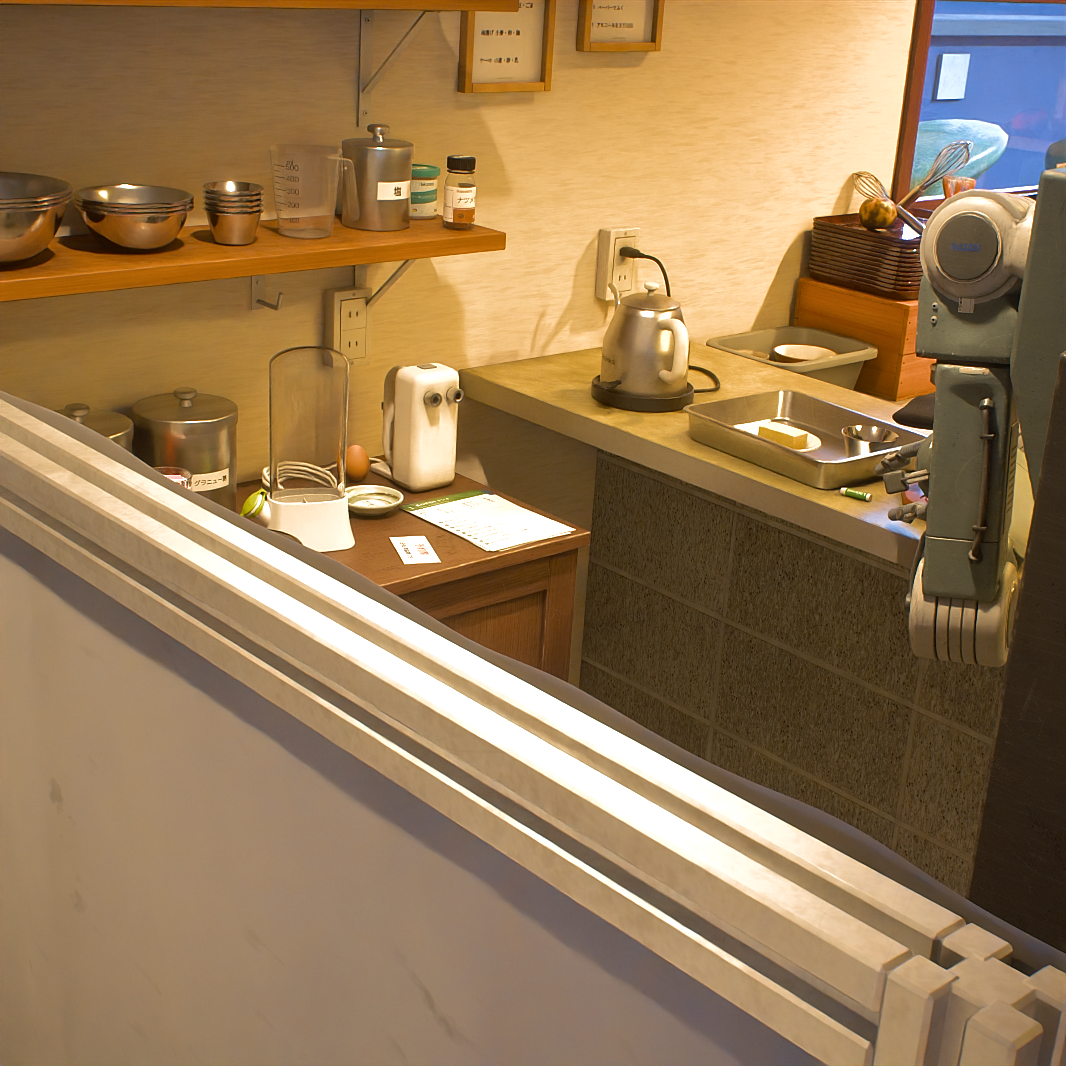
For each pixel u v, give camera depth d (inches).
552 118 105.52
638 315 99.24
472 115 101.24
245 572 26.43
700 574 111.95
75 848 37.13
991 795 53.07
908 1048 17.26
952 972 17.37
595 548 119.56
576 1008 24.57
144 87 86.55
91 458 31.23
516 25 100.99
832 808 106.85
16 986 41.53
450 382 96.62
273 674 25.39
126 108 86.24
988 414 57.04
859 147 126.56
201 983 33.23
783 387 107.34
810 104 121.37
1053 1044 17.08
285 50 91.38
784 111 119.74
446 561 88.07
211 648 26.68
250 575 26.32
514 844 21.66
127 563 29.05
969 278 56.42
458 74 99.49
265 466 98.96
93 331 88.85
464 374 106.25
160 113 87.59
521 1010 25.48
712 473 91.29
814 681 105.99
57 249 82.67
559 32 103.78
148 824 34.25
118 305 89.36
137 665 33.19
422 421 96.16
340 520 88.31
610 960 23.68
